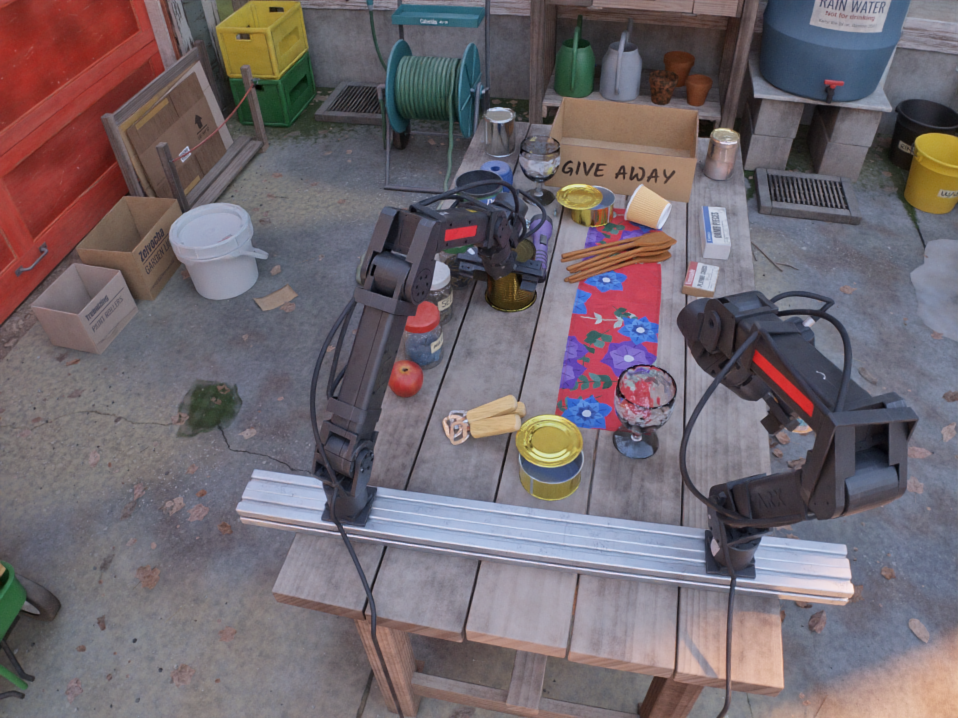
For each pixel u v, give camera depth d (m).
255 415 2.341
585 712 1.484
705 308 0.889
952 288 2.706
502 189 1.574
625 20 3.509
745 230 1.649
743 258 1.574
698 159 1.881
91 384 2.458
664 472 1.174
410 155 3.514
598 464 1.190
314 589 1.041
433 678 1.545
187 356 2.547
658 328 1.419
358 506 1.061
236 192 3.324
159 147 2.768
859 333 2.542
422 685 1.536
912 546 1.926
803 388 0.681
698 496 0.811
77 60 2.889
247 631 1.813
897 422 0.647
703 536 1.041
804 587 0.977
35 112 2.698
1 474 2.182
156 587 1.903
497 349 1.389
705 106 3.308
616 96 3.326
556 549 1.035
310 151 3.577
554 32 3.546
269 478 1.136
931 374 2.388
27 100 2.661
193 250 2.566
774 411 0.943
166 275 2.841
